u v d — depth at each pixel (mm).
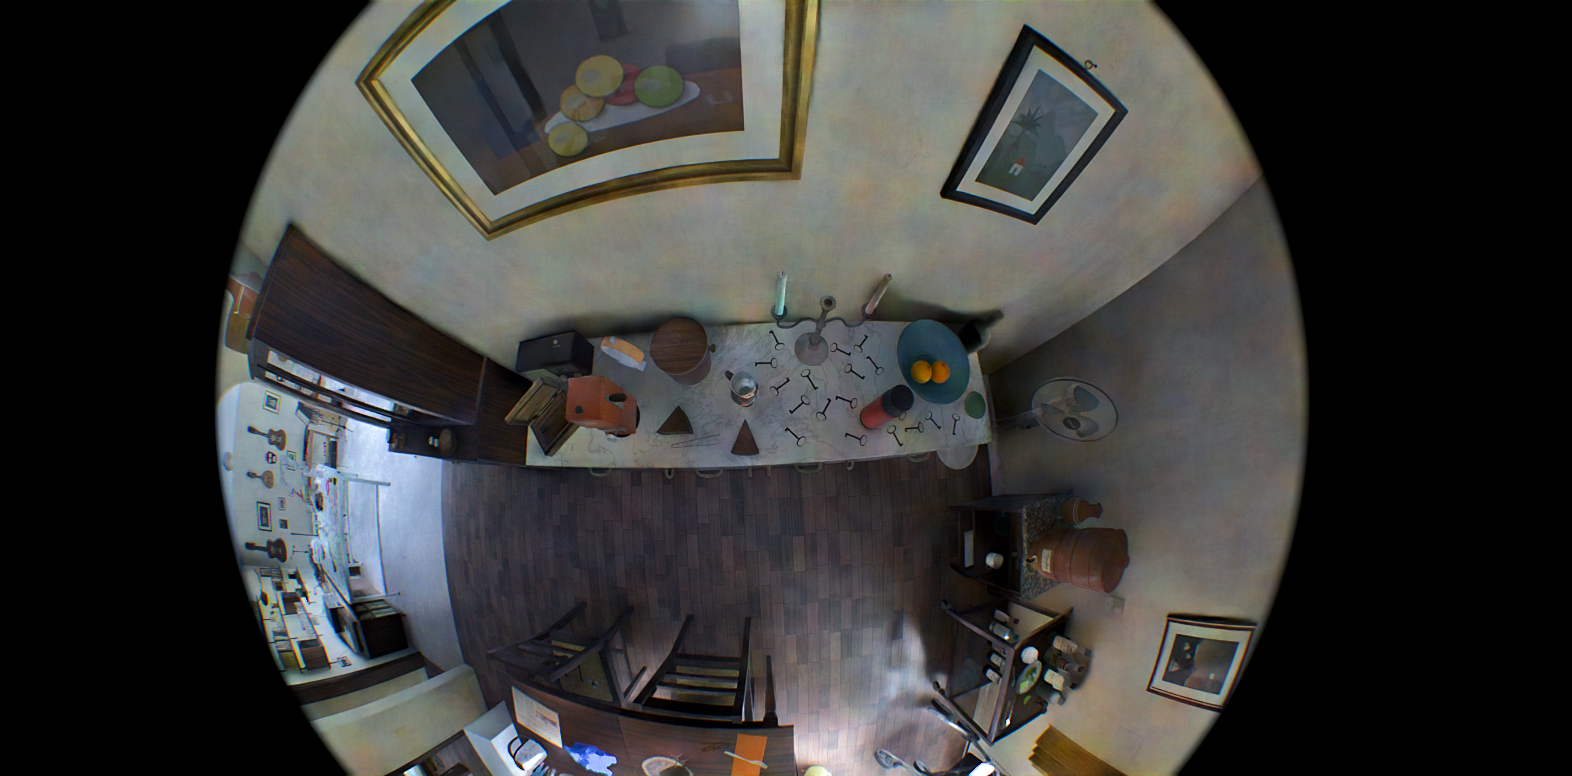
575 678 1083
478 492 1740
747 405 980
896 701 1413
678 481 1795
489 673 1345
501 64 170
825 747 1328
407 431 986
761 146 439
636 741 776
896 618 1579
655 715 903
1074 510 912
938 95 308
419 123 162
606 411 771
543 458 964
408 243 391
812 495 1776
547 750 695
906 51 246
